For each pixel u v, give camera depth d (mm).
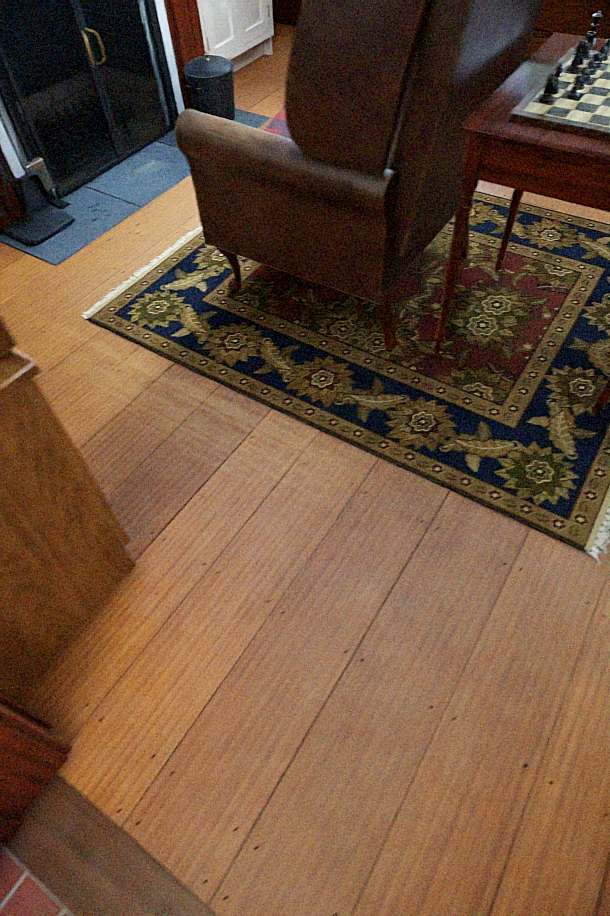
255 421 1773
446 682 1286
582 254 2214
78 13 2336
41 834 1145
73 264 2307
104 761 1217
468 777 1175
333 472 1645
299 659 1328
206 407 1816
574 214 2394
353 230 1626
